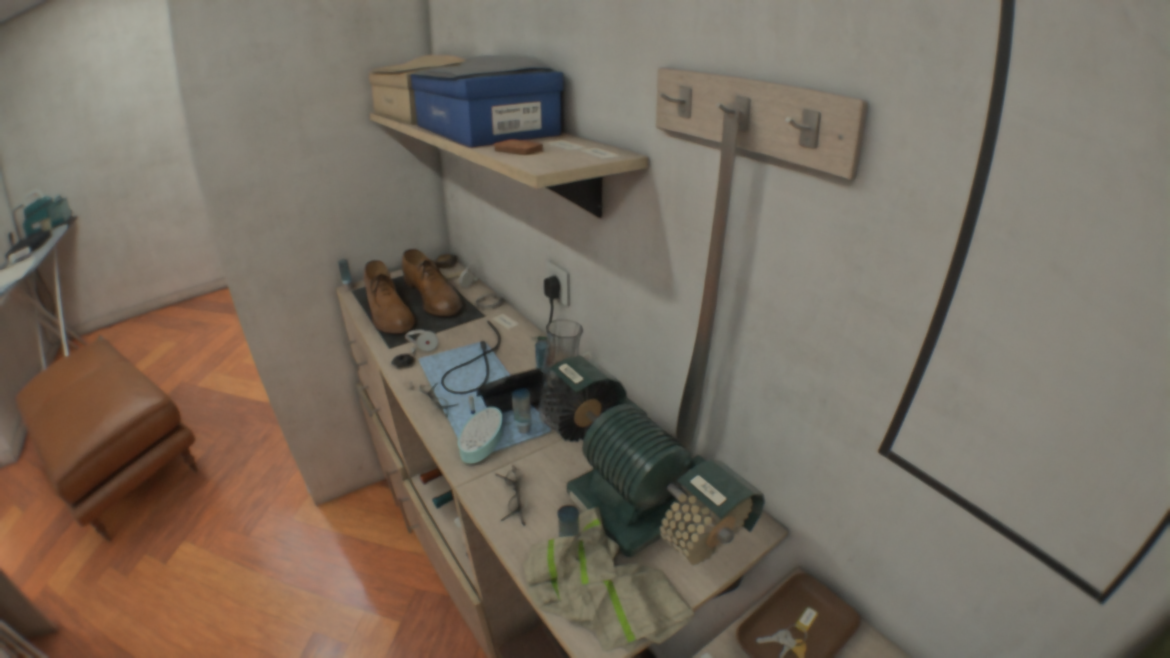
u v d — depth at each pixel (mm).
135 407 1636
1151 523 277
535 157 798
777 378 717
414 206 1601
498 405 1031
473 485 876
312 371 1624
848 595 686
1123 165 275
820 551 720
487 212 1389
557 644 1105
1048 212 356
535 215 1173
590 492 814
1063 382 374
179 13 972
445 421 1021
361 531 1753
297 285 1481
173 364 2639
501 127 883
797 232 620
